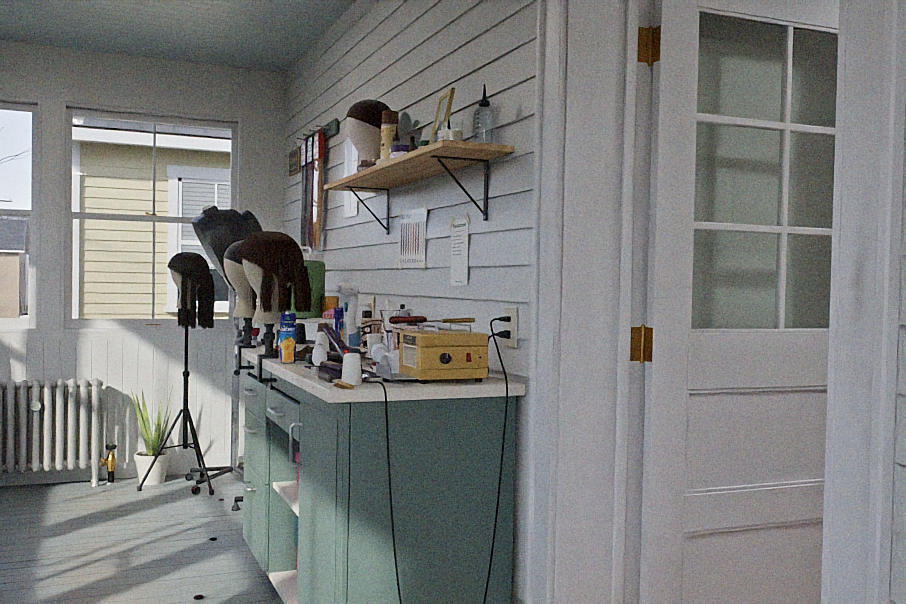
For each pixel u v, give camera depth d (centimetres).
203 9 405.2
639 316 223.8
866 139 128.4
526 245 233.3
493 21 252.7
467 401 225.8
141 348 497.7
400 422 218.5
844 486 131.6
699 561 229.5
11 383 455.5
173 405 505.8
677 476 224.8
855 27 130.4
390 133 309.9
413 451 220.2
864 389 128.4
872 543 125.4
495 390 227.8
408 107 322.6
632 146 219.8
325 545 226.5
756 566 236.6
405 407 218.9
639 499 226.2
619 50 218.8
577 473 217.8
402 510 219.5
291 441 252.5
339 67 411.9
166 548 367.9
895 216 123.8
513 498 232.1
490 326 236.3
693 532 227.6
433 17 298.6
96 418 472.1
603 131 217.6
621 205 219.9
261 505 312.5
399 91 331.6
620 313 220.2
